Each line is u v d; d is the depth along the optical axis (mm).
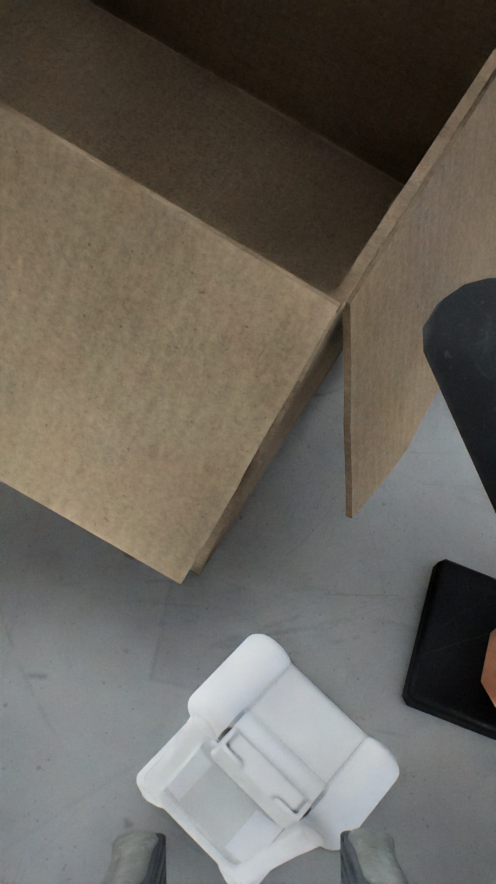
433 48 517
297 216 561
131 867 257
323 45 547
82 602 445
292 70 568
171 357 318
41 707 421
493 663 437
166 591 455
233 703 309
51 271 317
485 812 441
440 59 520
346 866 267
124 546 367
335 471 501
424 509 503
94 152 550
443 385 291
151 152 559
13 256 320
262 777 299
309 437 507
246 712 311
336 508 492
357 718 448
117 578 453
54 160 297
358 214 571
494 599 475
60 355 333
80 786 411
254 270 292
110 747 420
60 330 328
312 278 543
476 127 352
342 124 578
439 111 542
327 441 508
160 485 346
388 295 325
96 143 554
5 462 367
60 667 430
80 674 431
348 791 304
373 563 483
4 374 346
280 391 310
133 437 339
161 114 573
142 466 345
